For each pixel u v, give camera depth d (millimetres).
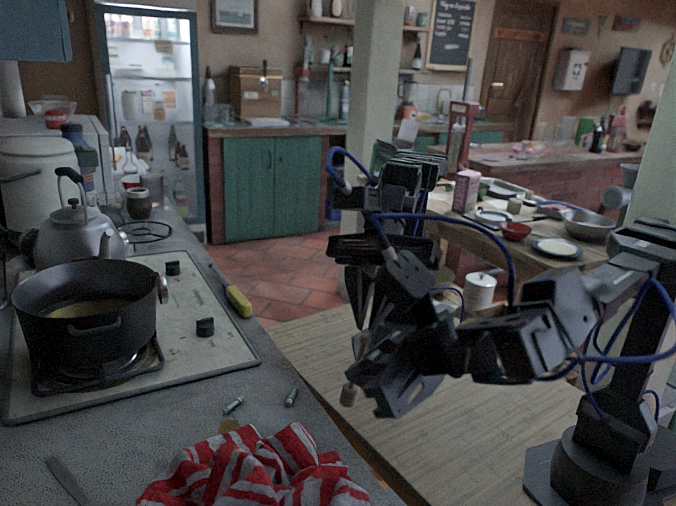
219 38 3903
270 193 3925
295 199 4052
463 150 2666
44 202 1356
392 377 487
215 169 3665
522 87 5680
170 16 3141
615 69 5814
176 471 693
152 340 987
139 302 860
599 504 728
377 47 2562
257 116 3939
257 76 3825
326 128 3940
